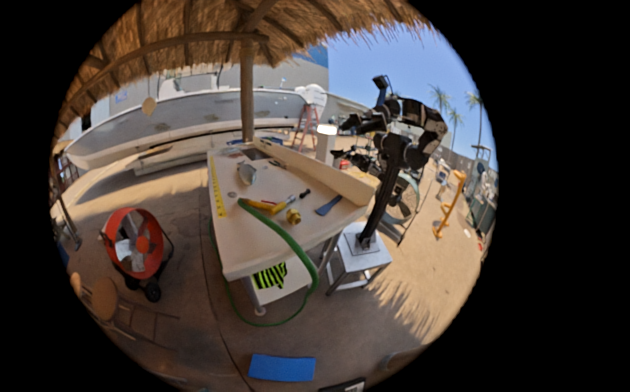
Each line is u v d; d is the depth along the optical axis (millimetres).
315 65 15851
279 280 818
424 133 278
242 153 1317
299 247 328
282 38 1288
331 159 2207
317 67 16120
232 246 381
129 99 7674
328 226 450
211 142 3803
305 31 1000
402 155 445
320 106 4472
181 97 2506
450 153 4731
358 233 856
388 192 597
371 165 732
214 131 3694
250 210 463
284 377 207
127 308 353
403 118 271
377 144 640
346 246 818
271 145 1228
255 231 440
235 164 1031
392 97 257
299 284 789
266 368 283
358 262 686
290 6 625
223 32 937
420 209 1580
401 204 1299
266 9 606
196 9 507
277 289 763
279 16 841
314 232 430
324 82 17824
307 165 828
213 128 3353
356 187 535
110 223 523
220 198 614
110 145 1869
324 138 2049
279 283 801
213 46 1341
